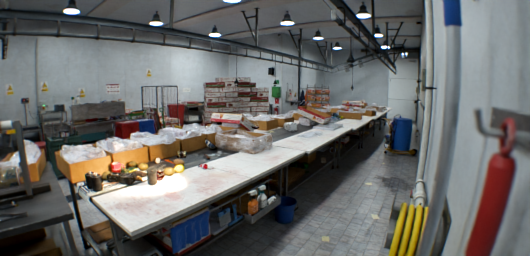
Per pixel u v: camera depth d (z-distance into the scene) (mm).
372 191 3680
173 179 1928
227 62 12307
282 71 10802
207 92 7602
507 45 259
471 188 410
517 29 218
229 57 12334
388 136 5825
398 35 9450
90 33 6667
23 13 2399
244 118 3662
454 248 434
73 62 6360
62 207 1281
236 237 2532
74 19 3065
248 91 7940
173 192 1678
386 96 13206
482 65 396
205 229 1646
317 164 4433
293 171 3824
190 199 1584
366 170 4696
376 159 5437
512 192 218
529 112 196
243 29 9979
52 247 1654
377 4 6109
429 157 1485
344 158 5571
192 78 10556
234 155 2691
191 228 1535
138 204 1456
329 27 9215
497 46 302
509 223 208
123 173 1820
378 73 13290
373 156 5694
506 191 165
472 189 401
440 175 338
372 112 6736
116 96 7758
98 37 3398
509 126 162
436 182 345
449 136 325
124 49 7776
